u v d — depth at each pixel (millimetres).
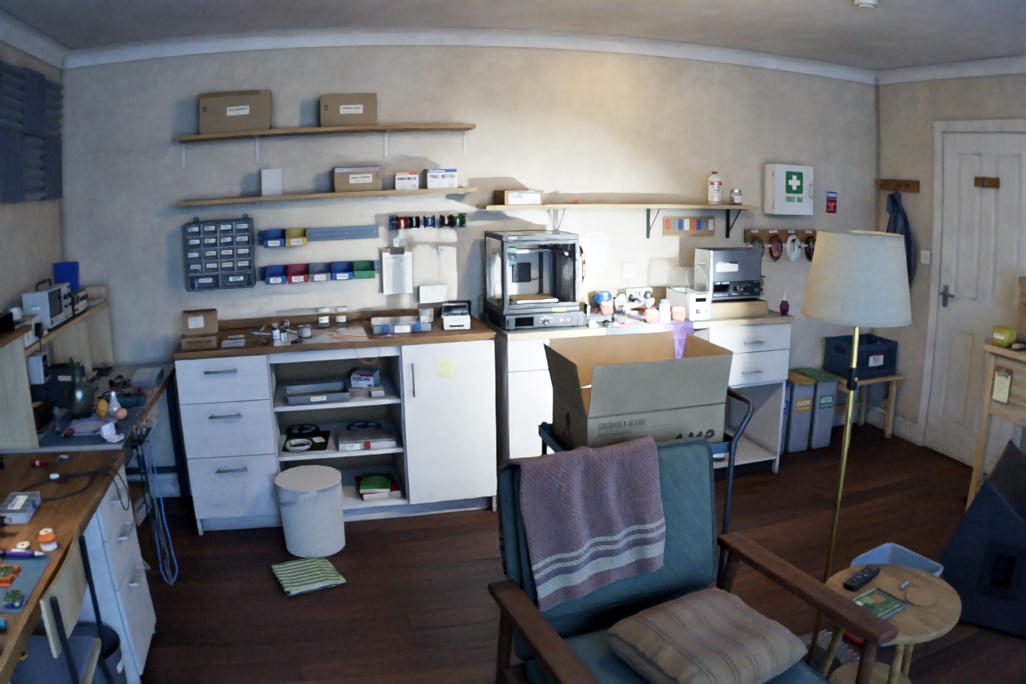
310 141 3726
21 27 2519
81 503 1939
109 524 2122
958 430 4115
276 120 3657
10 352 2274
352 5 3121
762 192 4478
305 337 3500
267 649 2510
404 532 3539
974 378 3974
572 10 3367
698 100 4257
